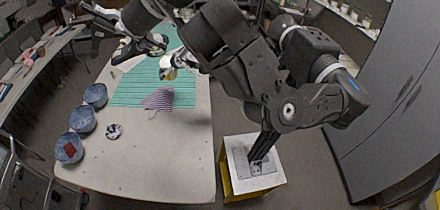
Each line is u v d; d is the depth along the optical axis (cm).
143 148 62.0
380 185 57.4
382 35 69.8
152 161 58.1
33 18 203.4
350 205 82.5
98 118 70.9
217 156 132.8
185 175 54.9
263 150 68.9
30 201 41.5
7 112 63.2
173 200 47.3
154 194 48.2
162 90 86.3
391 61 64.0
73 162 47.1
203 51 19.4
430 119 29.9
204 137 67.8
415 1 34.9
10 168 30.8
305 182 109.4
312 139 141.8
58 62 233.1
